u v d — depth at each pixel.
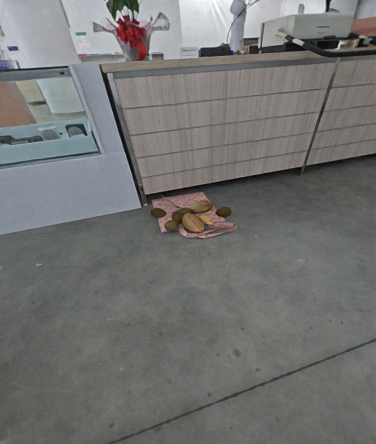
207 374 0.709
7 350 0.805
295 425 0.600
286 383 0.678
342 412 0.616
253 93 1.285
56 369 0.745
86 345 0.804
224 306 0.902
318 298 0.909
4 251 1.260
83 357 0.771
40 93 7.036
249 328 0.823
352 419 0.603
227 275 1.032
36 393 0.692
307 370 0.703
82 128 1.349
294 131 1.539
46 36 3.940
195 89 1.182
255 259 1.105
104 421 0.628
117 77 1.051
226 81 1.200
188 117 1.269
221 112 1.304
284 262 1.079
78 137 1.211
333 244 1.163
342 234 1.223
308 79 1.324
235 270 1.054
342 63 1.319
